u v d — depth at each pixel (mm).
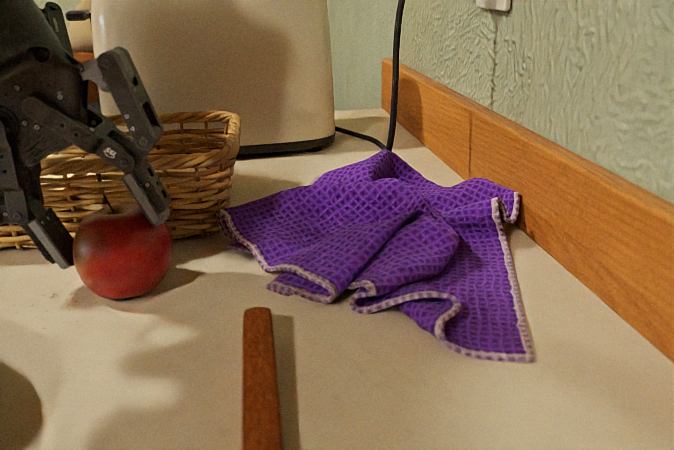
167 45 655
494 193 516
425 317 361
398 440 283
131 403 311
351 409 303
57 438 288
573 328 368
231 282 431
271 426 275
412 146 755
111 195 467
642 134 377
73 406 309
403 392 315
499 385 319
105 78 356
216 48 666
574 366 333
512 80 548
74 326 380
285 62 687
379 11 1020
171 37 653
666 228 329
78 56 1316
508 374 327
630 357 340
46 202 467
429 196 527
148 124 368
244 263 459
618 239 372
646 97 370
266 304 401
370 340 360
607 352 344
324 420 296
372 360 341
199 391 319
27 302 410
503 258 452
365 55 1153
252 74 682
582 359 339
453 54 688
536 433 285
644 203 348
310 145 728
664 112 356
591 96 427
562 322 374
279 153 737
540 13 489
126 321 385
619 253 372
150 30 647
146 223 398
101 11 644
